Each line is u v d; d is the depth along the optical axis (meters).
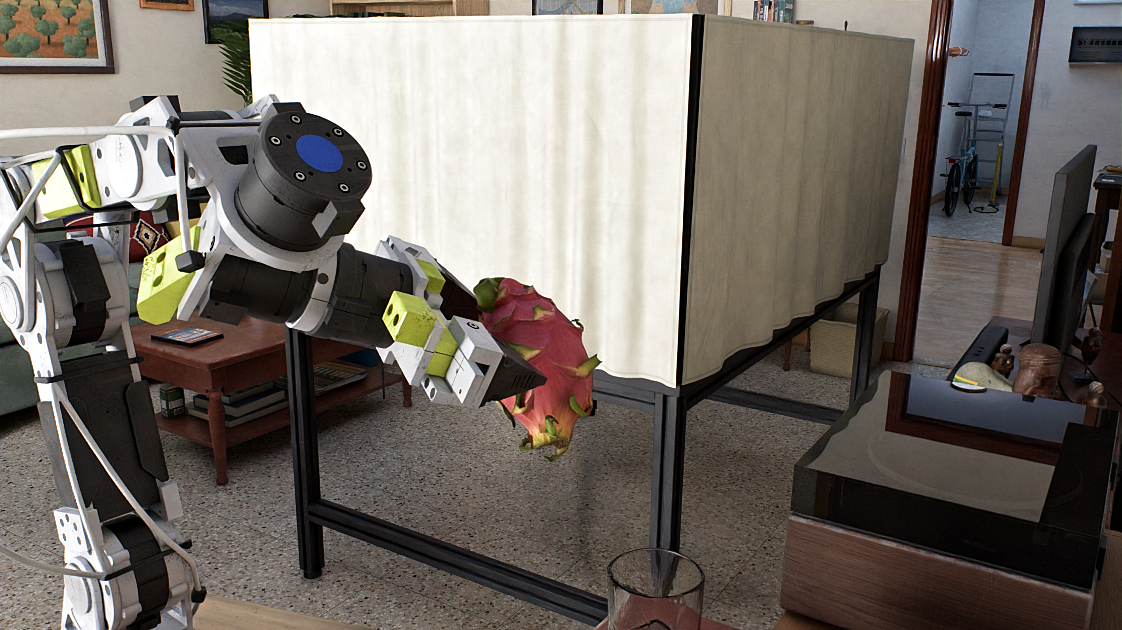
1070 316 2.362
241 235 0.501
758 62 1.822
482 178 1.881
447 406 3.795
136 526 0.751
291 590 2.468
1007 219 7.405
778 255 2.110
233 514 2.871
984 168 10.478
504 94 1.815
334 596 2.444
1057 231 2.066
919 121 4.194
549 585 2.108
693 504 2.988
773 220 1.970
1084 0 6.825
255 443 3.401
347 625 0.944
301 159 0.489
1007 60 10.134
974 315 5.332
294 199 0.482
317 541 2.514
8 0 4.044
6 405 3.390
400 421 3.630
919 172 4.242
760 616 2.387
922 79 4.162
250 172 0.496
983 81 10.300
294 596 2.441
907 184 4.290
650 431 3.574
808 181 2.176
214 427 3.004
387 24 1.932
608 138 1.732
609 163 1.741
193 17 4.827
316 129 0.508
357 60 2.015
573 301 1.832
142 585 0.732
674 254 1.699
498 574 2.144
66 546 0.737
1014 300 5.694
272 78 2.162
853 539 1.143
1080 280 2.522
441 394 0.554
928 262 6.762
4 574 2.520
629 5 4.813
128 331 0.750
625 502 2.993
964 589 1.084
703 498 3.030
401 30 1.932
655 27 1.633
